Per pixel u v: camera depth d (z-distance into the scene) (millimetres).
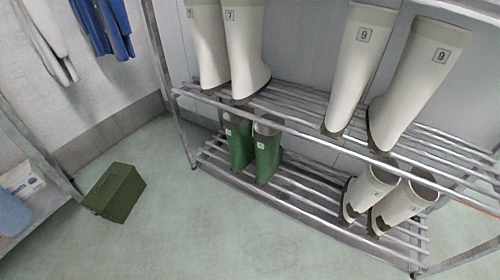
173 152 1310
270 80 814
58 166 867
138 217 935
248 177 1161
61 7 735
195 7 518
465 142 573
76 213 909
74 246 774
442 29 269
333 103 506
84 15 729
